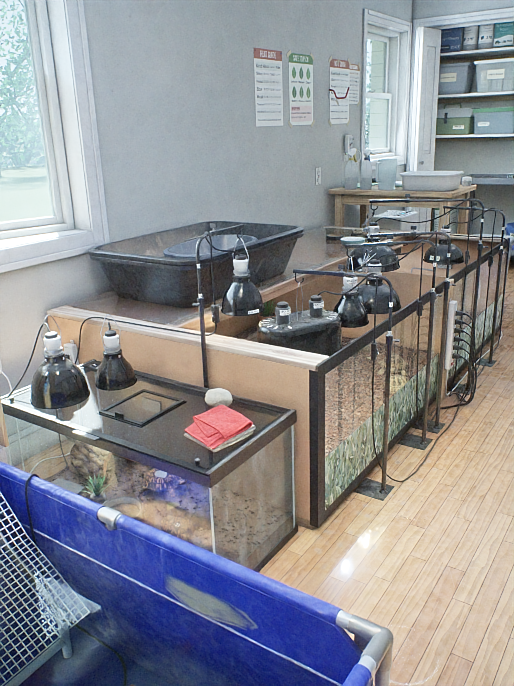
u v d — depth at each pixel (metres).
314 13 3.923
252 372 2.019
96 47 2.573
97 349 2.435
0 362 2.381
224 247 3.105
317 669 1.071
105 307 2.793
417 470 2.401
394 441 2.561
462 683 1.487
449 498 2.220
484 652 1.572
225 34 3.240
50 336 2.005
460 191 4.043
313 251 4.324
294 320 2.172
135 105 2.802
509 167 5.695
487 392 3.068
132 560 1.294
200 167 3.242
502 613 1.694
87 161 2.614
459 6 4.959
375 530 2.060
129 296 2.632
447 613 1.701
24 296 2.474
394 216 4.784
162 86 2.923
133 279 2.550
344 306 2.306
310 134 4.116
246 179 3.597
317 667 1.070
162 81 2.917
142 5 2.743
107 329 2.366
